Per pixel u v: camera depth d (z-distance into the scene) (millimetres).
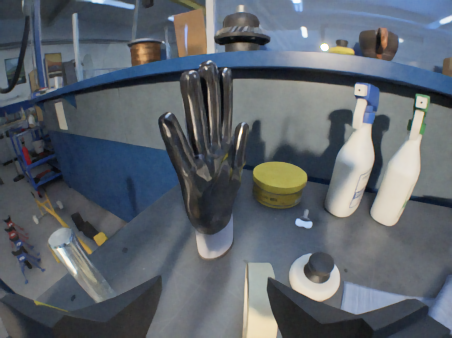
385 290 169
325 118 504
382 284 178
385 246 234
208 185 190
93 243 1272
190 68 494
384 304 152
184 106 156
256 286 127
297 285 187
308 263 192
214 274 225
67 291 172
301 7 3675
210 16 609
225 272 228
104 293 107
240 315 173
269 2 4243
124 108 850
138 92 769
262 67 450
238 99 597
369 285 182
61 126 1329
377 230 268
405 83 303
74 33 971
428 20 2534
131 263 233
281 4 4161
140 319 68
